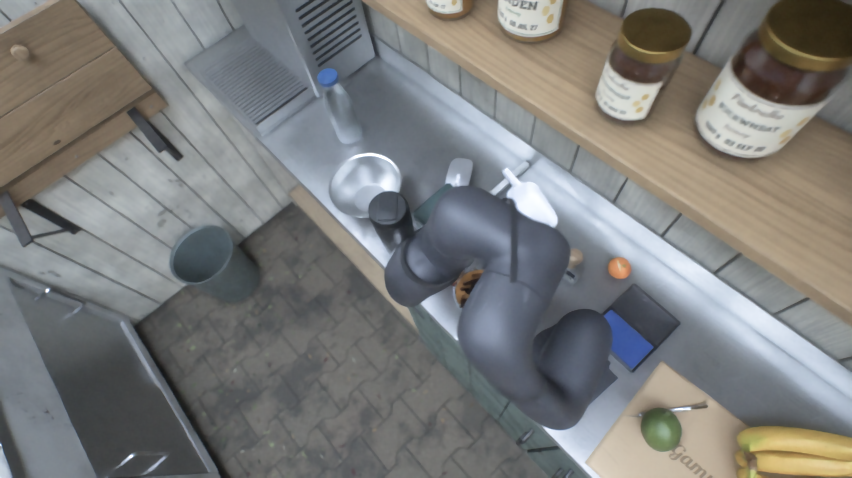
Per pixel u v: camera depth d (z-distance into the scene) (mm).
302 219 2106
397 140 1135
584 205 990
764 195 475
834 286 426
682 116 532
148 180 1533
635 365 821
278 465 1639
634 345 836
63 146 1225
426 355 1757
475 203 481
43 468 952
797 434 707
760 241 453
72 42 1088
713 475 743
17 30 1003
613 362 840
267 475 1629
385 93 1212
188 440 1547
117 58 1178
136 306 1867
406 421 1657
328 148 1149
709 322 853
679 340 844
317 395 1736
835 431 752
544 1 550
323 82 977
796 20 392
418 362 1748
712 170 495
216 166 1694
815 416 765
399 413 1673
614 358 839
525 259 465
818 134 500
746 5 494
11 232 1331
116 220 1546
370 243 1012
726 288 819
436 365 1736
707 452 759
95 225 1503
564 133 558
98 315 1704
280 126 1201
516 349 444
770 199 472
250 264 1910
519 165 1060
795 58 380
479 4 661
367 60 1261
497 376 464
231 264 1736
